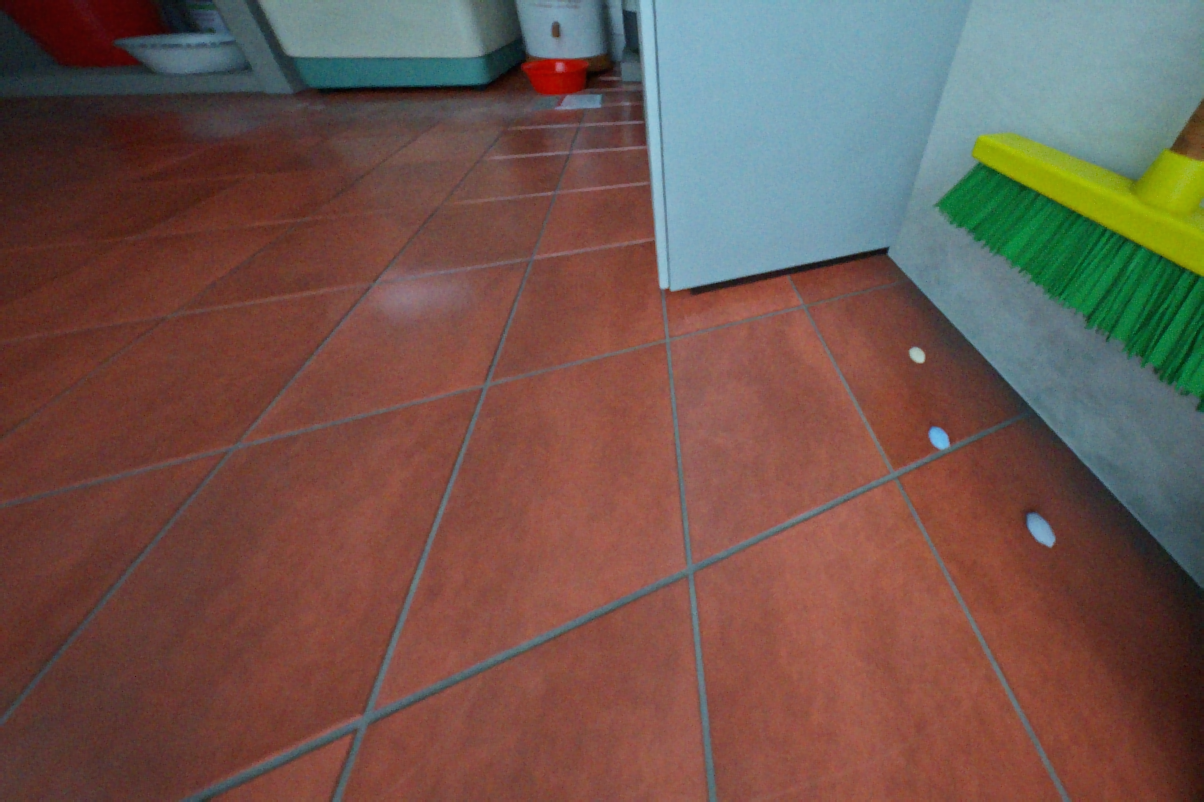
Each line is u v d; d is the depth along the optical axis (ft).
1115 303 0.852
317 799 0.605
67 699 0.671
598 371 1.297
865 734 0.690
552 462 1.045
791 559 0.897
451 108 3.670
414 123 3.254
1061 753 0.684
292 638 0.747
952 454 1.129
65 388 1.139
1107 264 0.869
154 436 1.042
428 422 1.118
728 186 1.397
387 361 1.281
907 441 1.155
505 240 1.906
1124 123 0.975
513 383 1.241
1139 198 0.818
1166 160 0.777
